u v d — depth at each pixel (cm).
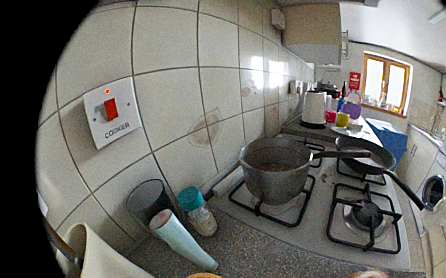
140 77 13.1
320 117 71.5
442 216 47.8
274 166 43.3
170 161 23.9
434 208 60.1
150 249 16.5
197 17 15.9
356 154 29.4
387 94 153.2
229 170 44.4
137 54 10.5
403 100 139.7
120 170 14.0
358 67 149.7
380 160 45.3
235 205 35.2
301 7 35.6
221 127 35.5
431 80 82.6
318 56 68.7
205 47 21.9
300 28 43.0
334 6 29.1
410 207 109.5
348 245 22.3
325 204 34.6
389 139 106.7
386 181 40.4
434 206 63.1
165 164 22.9
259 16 31.1
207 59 24.0
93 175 8.9
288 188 28.4
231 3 19.8
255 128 51.7
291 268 17.1
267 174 26.0
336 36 38.6
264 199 30.8
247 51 34.2
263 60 43.1
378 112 168.0
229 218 25.8
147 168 19.2
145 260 14.2
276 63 52.1
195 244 12.4
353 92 175.0
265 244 21.0
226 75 31.0
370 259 19.1
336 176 45.0
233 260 18.2
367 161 44.8
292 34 46.4
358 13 56.4
